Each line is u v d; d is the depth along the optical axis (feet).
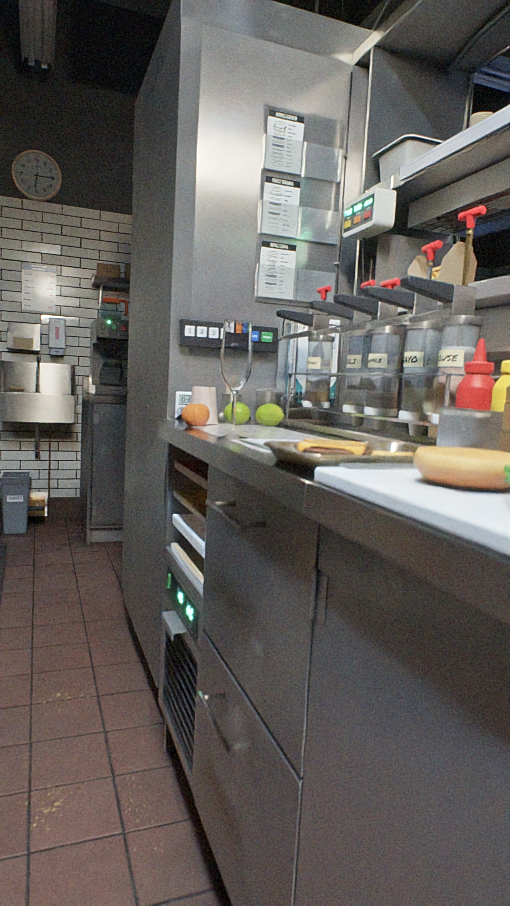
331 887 2.120
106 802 4.611
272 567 2.680
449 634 1.531
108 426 11.392
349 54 5.467
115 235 13.133
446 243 5.299
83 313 13.109
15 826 4.319
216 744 3.471
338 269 5.608
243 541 3.058
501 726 1.358
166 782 4.879
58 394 12.827
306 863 2.316
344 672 2.048
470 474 1.714
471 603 1.455
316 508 2.068
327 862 2.151
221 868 3.354
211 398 4.646
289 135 5.257
